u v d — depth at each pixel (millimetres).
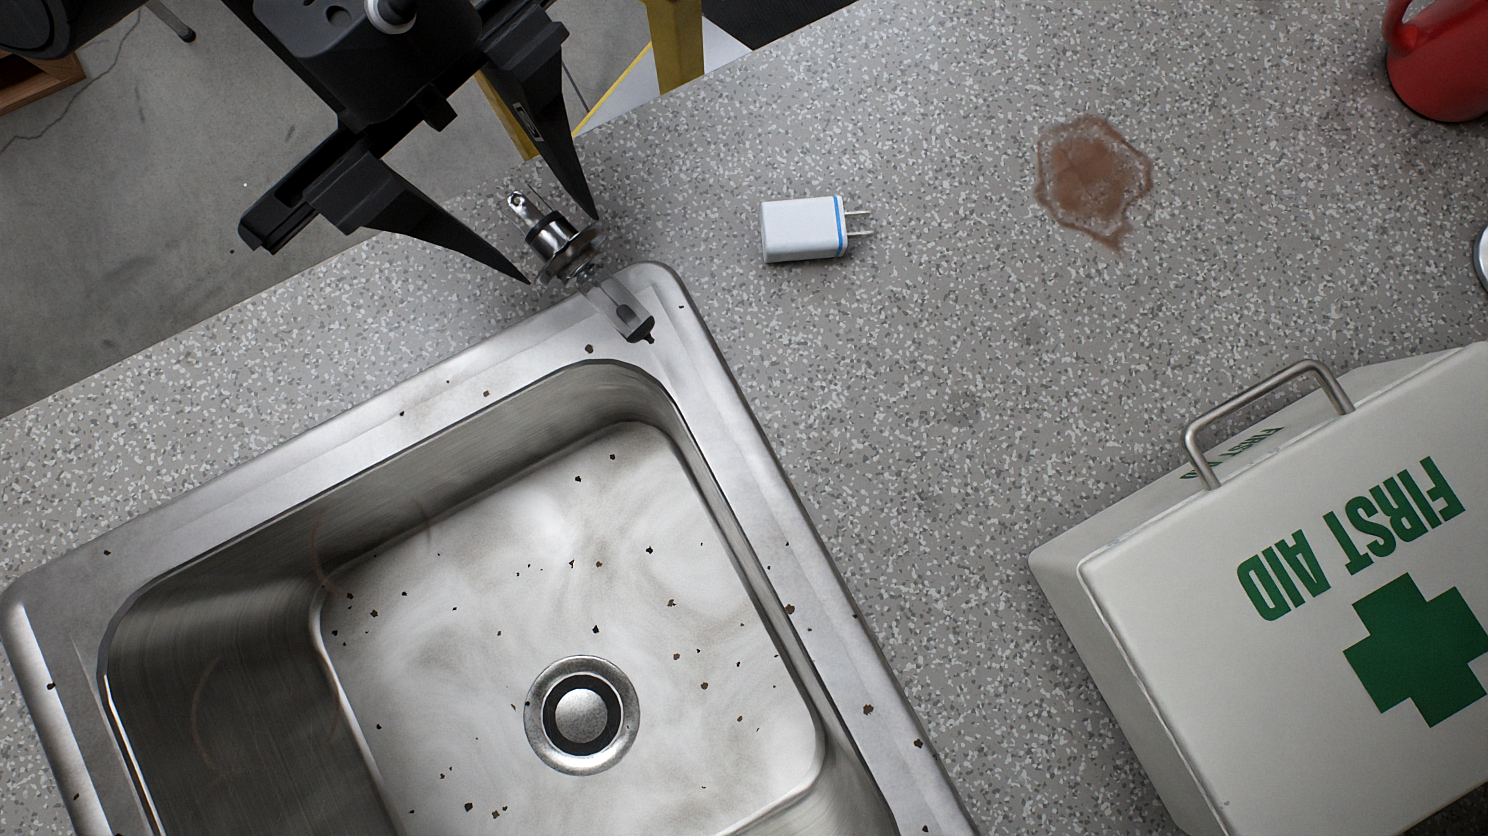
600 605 570
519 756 554
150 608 417
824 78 448
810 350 425
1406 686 333
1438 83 426
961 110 446
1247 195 441
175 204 1376
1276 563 339
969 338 427
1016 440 420
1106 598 337
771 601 438
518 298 427
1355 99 450
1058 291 432
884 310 429
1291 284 434
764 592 460
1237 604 337
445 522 577
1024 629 406
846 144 442
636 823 549
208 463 412
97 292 1351
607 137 441
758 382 422
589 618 568
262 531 412
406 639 564
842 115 445
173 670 438
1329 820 325
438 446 430
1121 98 449
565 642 566
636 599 571
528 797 550
